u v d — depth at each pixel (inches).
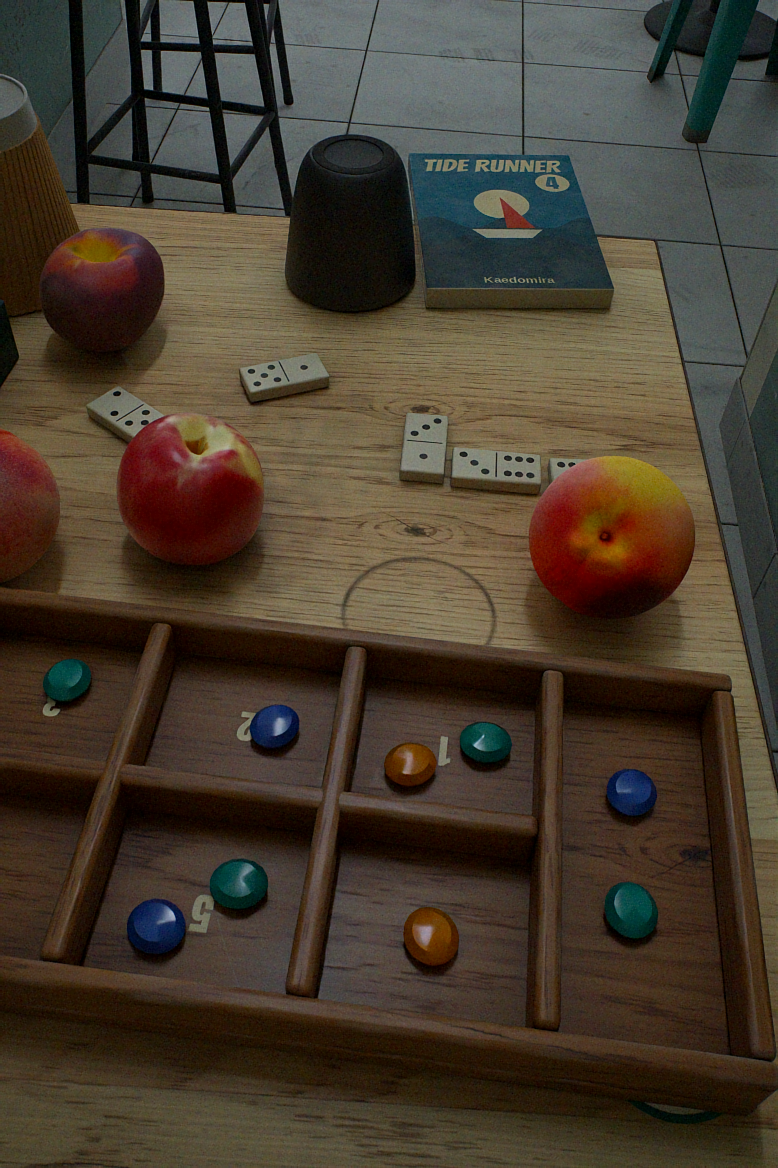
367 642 17.12
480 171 29.30
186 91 95.86
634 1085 13.40
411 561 20.23
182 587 19.57
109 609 17.35
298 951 13.69
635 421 23.29
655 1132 13.72
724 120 96.12
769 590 54.85
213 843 15.67
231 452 18.66
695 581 20.18
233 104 74.11
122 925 14.78
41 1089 13.77
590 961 14.71
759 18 110.68
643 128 94.42
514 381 24.06
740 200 86.51
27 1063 13.97
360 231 24.12
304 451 22.20
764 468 58.16
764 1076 12.89
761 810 16.94
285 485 21.49
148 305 23.15
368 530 20.74
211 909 14.97
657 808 16.36
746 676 18.72
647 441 22.85
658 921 15.14
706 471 22.34
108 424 22.22
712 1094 13.29
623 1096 13.81
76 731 16.86
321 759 16.70
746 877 14.63
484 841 15.30
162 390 23.34
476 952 14.73
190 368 23.90
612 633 19.25
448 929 14.59
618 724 17.37
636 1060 12.96
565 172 29.46
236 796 15.23
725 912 14.80
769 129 95.27
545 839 14.90
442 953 14.39
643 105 97.51
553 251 26.70
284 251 27.28
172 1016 13.56
